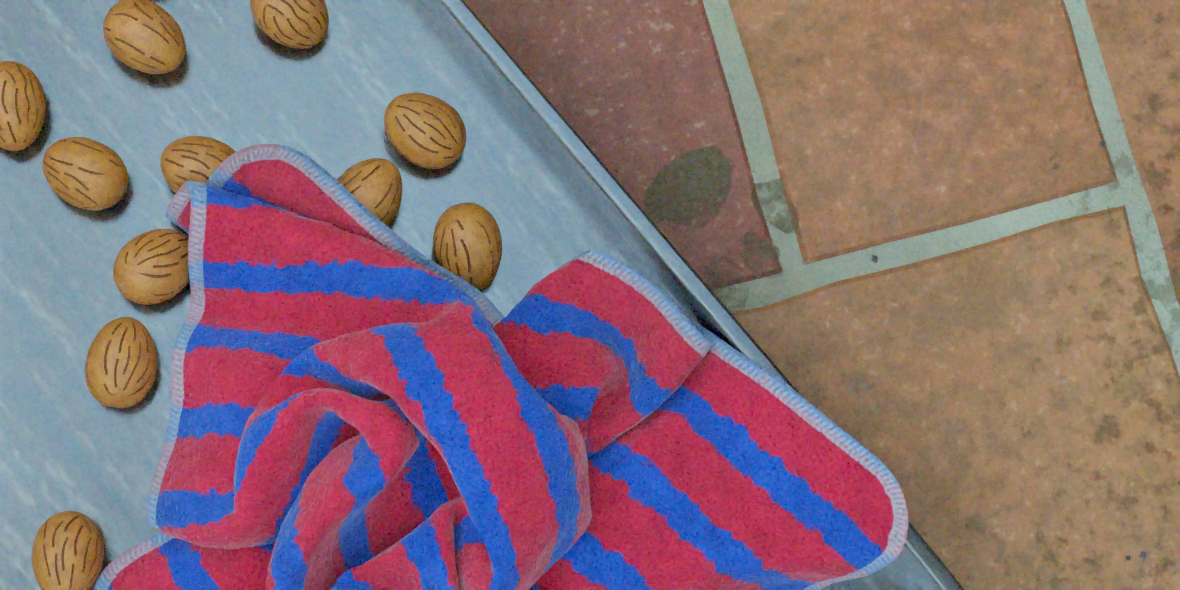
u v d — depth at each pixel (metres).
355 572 0.676
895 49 0.817
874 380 0.799
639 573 0.695
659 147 0.806
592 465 0.706
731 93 0.812
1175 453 0.802
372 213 0.709
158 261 0.704
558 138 0.715
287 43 0.726
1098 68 0.822
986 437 0.798
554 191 0.735
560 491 0.671
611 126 0.806
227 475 0.686
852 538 0.699
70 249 0.723
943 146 0.813
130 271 0.704
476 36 0.717
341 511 0.666
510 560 0.662
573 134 0.715
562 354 0.702
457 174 0.734
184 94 0.732
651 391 0.704
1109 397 0.803
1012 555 0.793
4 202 0.724
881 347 0.801
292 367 0.689
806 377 0.797
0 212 0.723
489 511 0.660
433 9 0.734
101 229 0.724
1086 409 0.802
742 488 0.705
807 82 0.813
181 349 0.707
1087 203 0.814
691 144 0.807
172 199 0.709
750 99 0.812
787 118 0.811
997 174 0.812
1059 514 0.796
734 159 0.807
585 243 0.733
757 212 0.804
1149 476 0.800
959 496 0.795
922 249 0.808
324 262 0.705
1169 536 0.797
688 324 0.702
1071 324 0.806
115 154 0.714
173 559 0.700
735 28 0.815
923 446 0.796
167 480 0.696
